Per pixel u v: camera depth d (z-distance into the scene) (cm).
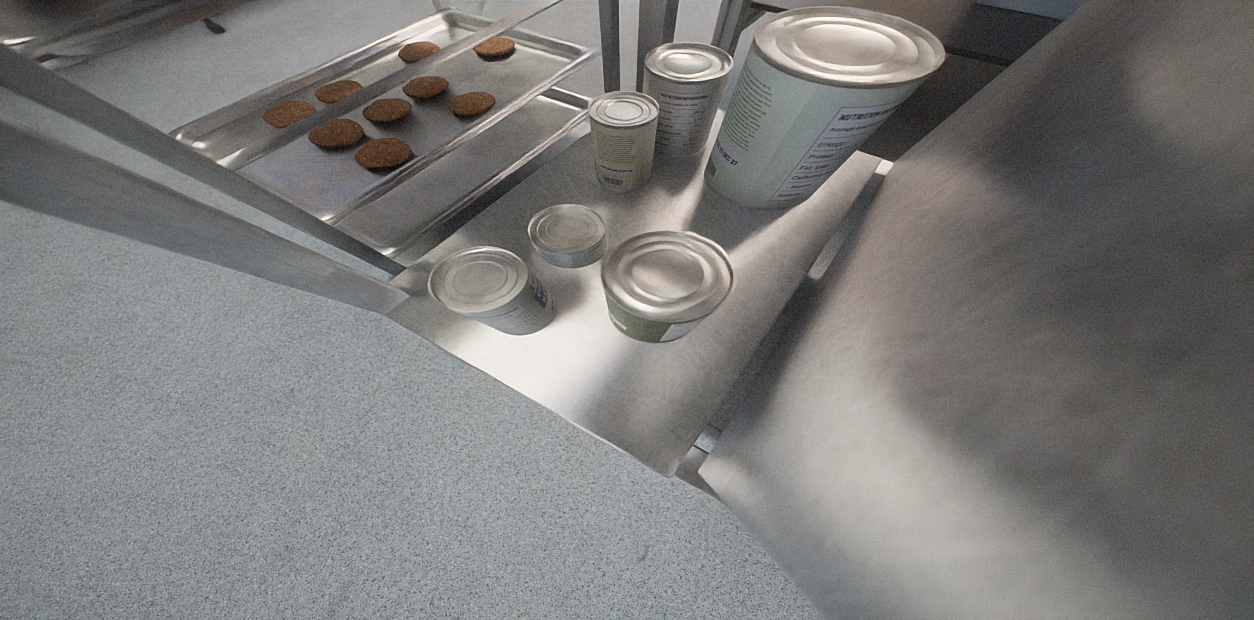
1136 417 7.1
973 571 7.7
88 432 49.8
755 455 20.5
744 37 102.2
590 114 32.0
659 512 45.0
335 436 49.5
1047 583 6.6
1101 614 5.8
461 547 43.3
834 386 18.3
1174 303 7.9
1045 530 7.1
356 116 44.2
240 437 49.5
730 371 30.9
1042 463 8.0
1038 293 11.3
